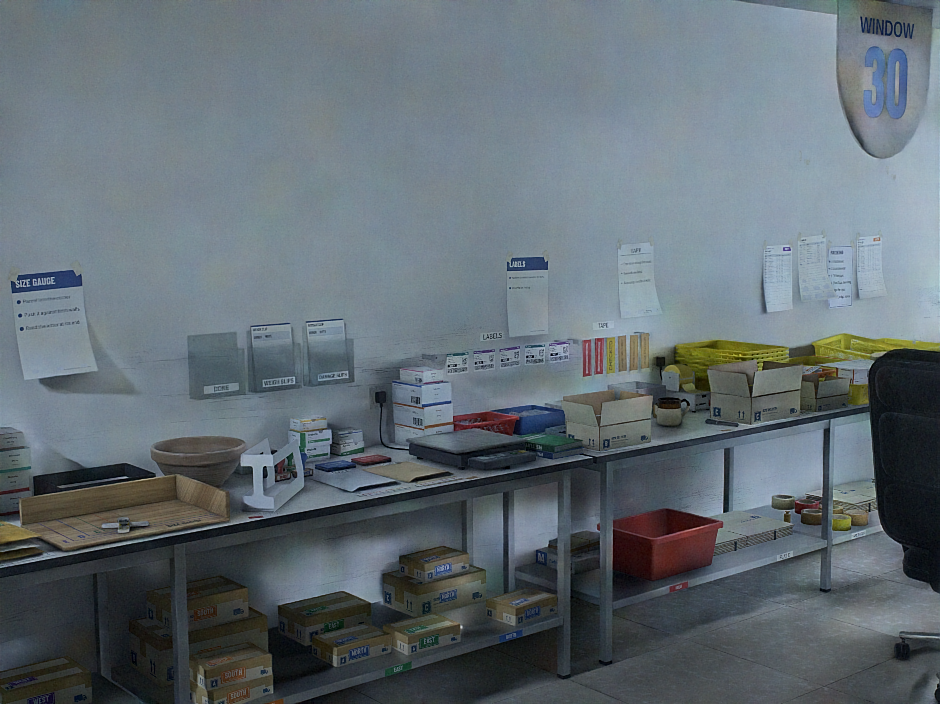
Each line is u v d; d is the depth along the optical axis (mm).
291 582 4369
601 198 5139
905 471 4092
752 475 5907
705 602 5156
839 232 6166
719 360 5285
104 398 3886
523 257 4901
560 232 5014
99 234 3831
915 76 1386
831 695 4188
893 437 4099
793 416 5031
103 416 3889
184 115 3970
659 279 5395
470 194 4713
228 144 4074
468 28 4640
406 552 4671
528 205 4896
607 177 5149
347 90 4337
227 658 3604
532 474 4127
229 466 3848
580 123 5030
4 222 3650
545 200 4949
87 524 3406
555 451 4276
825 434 5204
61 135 3732
